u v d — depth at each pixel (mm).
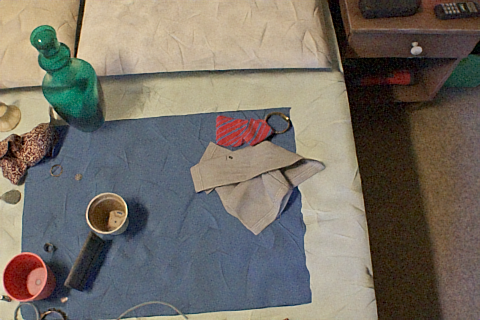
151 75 1253
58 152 1170
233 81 1248
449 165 1793
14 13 1169
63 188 1136
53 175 1144
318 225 1102
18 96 1231
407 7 1246
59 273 1060
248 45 1153
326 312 1030
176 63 1164
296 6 1190
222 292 1050
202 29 1151
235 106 1221
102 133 1190
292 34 1165
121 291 1048
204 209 1120
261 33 1156
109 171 1152
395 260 1660
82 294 1044
